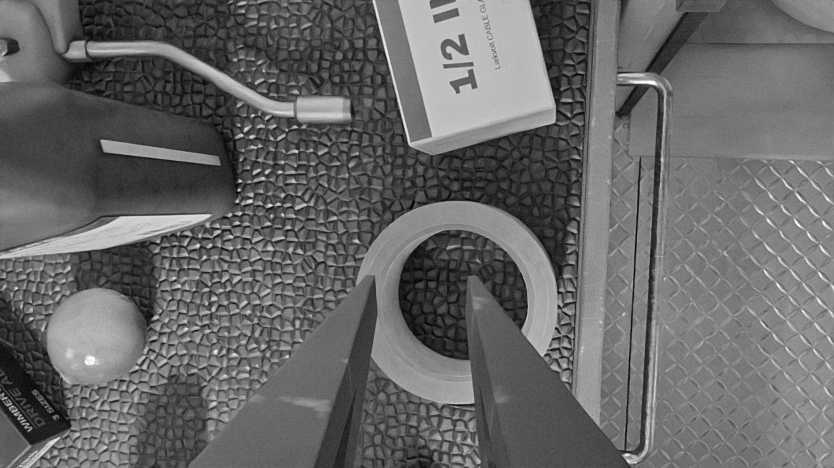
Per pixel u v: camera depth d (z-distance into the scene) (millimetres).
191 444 487
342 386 109
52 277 498
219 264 478
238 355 479
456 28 376
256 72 468
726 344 1372
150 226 408
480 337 116
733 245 1362
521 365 110
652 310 513
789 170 1340
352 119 438
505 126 398
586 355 427
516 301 448
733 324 1369
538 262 400
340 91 460
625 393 1407
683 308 1382
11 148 287
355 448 125
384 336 416
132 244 488
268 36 466
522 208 445
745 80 1342
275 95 467
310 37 461
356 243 463
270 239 472
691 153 1365
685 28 701
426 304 457
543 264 400
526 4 370
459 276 453
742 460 1377
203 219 452
